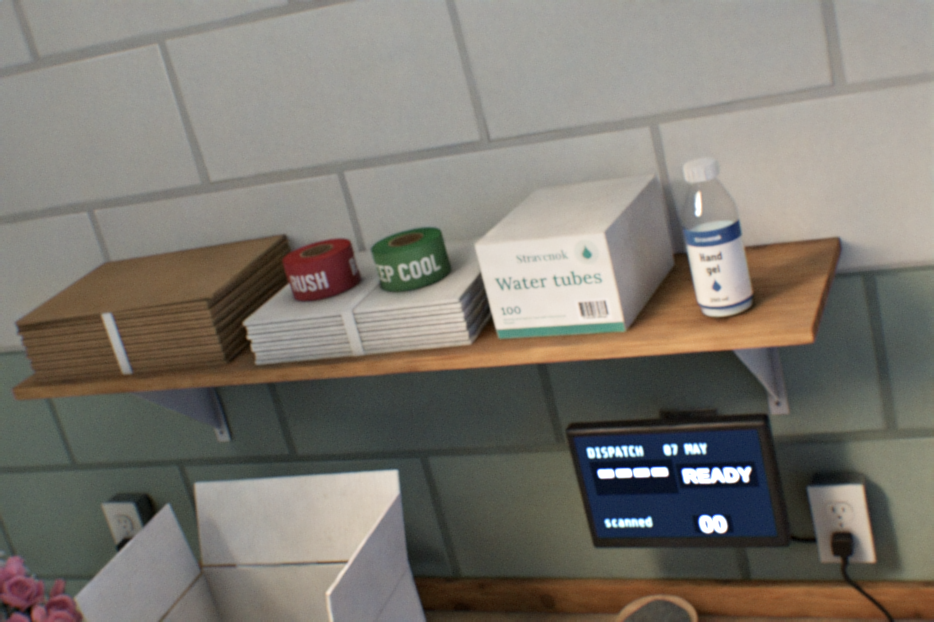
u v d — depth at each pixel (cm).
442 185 169.3
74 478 217.9
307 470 197.7
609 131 157.9
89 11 179.6
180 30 175.3
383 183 172.6
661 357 167.1
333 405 190.7
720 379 165.2
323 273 157.5
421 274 152.5
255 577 162.2
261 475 201.6
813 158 149.6
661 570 180.4
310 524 158.7
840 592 168.4
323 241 164.8
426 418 185.3
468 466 185.9
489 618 190.6
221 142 179.8
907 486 161.4
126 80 181.8
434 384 182.4
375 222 175.4
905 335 153.8
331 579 158.2
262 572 161.5
